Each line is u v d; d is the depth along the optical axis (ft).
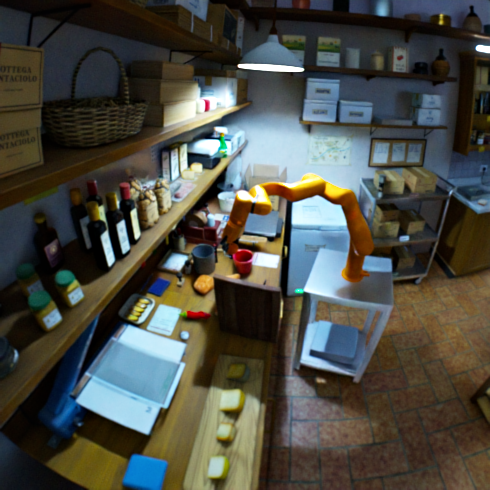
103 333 1.600
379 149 7.303
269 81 7.352
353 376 2.944
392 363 3.191
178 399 1.132
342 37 7.264
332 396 2.544
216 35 3.910
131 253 1.822
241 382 1.456
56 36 1.626
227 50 4.410
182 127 2.732
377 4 6.515
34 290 0.873
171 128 2.523
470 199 5.969
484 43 7.079
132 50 2.916
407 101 7.289
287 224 7.502
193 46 3.484
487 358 2.604
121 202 1.938
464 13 7.138
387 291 3.025
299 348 3.207
